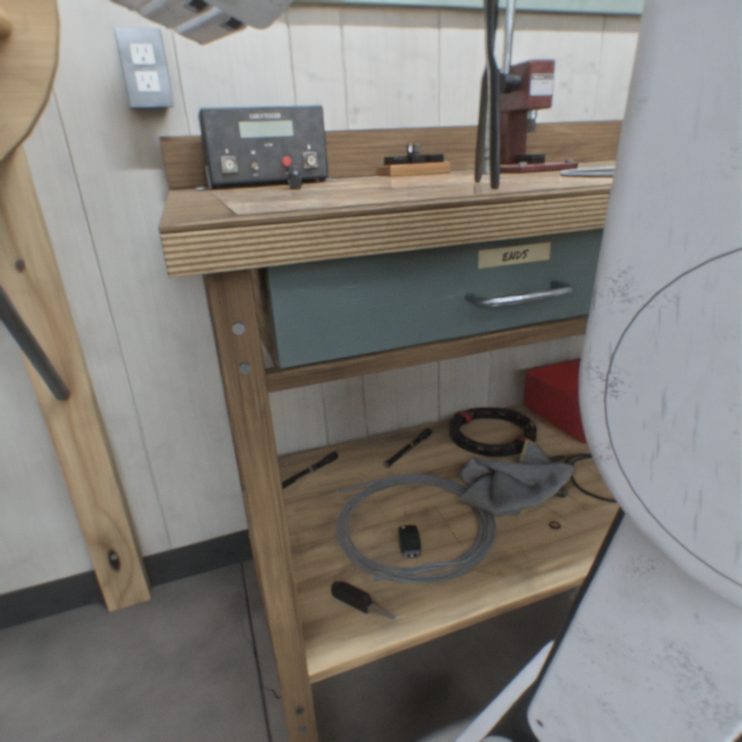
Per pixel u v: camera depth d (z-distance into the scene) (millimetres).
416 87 1038
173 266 397
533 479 1014
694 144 157
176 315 1034
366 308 513
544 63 839
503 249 542
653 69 159
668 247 171
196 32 280
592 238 577
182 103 912
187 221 405
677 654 273
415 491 1030
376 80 1007
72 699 982
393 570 838
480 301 523
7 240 857
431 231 460
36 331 919
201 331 1063
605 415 206
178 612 1160
